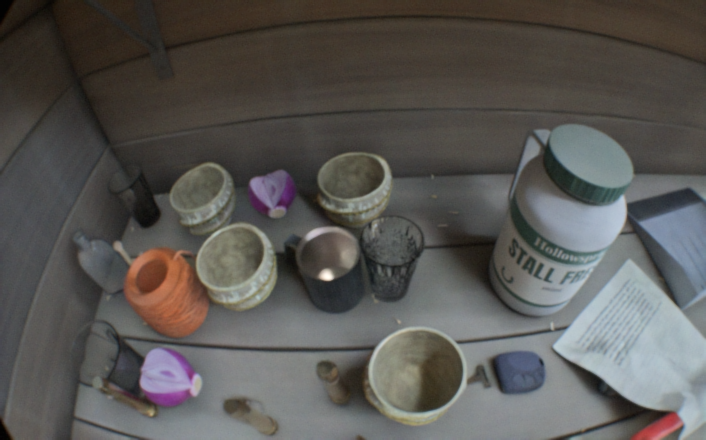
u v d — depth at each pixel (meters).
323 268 0.475
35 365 0.291
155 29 0.366
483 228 0.523
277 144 0.541
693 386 0.291
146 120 0.478
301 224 0.538
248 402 0.366
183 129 0.501
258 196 0.502
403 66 0.450
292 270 0.488
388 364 0.376
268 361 0.407
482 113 0.510
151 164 0.548
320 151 0.556
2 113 0.253
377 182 0.529
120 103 0.446
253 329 0.433
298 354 0.413
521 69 0.450
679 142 0.537
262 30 0.400
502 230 0.412
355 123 0.519
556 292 0.377
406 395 0.375
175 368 0.346
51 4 0.296
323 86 0.468
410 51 0.433
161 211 0.566
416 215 0.542
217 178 0.527
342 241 0.435
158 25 0.366
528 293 0.395
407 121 0.520
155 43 0.381
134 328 0.427
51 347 0.332
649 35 0.382
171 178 0.577
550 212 0.315
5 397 0.220
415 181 0.586
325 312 0.448
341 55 0.434
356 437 0.334
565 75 0.452
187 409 0.361
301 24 0.400
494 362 0.393
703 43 0.368
